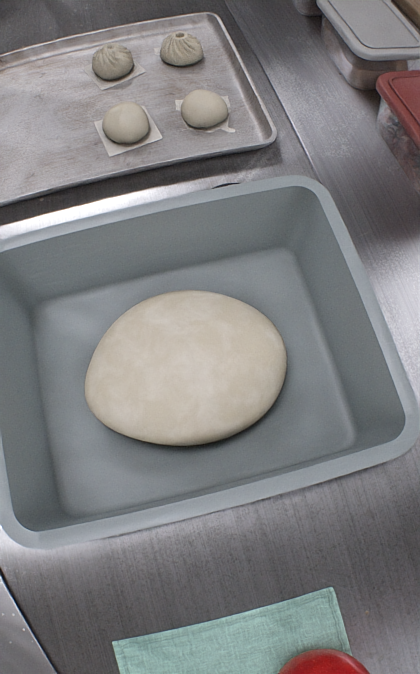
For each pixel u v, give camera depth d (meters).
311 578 0.384
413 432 0.330
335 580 0.384
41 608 0.371
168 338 0.391
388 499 0.408
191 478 0.411
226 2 0.665
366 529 0.399
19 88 0.584
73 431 0.424
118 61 0.560
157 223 0.406
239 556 0.391
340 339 0.422
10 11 0.668
